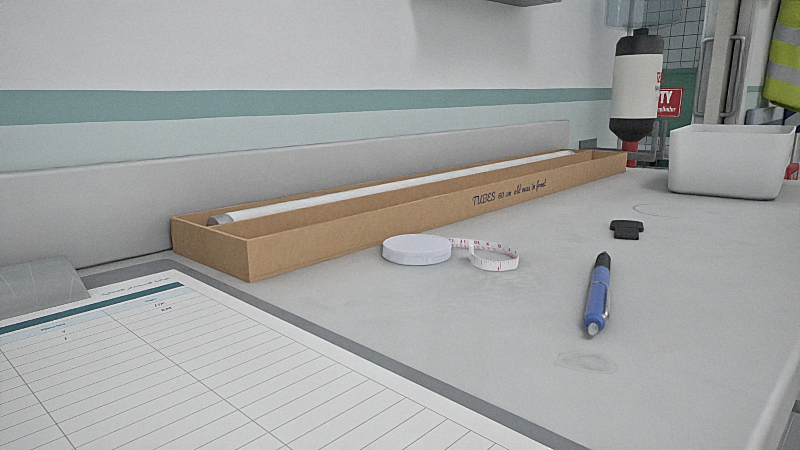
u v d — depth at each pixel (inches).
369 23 21.81
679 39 112.34
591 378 8.80
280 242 13.90
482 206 20.62
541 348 9.83
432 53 24.92
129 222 15.39
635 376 8.85
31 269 12.40
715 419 7.70
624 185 26.54
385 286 13.08
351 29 21.17
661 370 9.03
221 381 8.57
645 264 14.50
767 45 77.05
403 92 23.89
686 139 23.34
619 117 35.53
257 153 18.10
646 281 13.21
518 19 29.74
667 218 19.63
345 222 15.48
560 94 34.64
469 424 7.37
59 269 12.59
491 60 28.46
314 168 19.96
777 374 8.90
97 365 9.16
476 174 23.53
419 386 8.33
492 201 21.09
